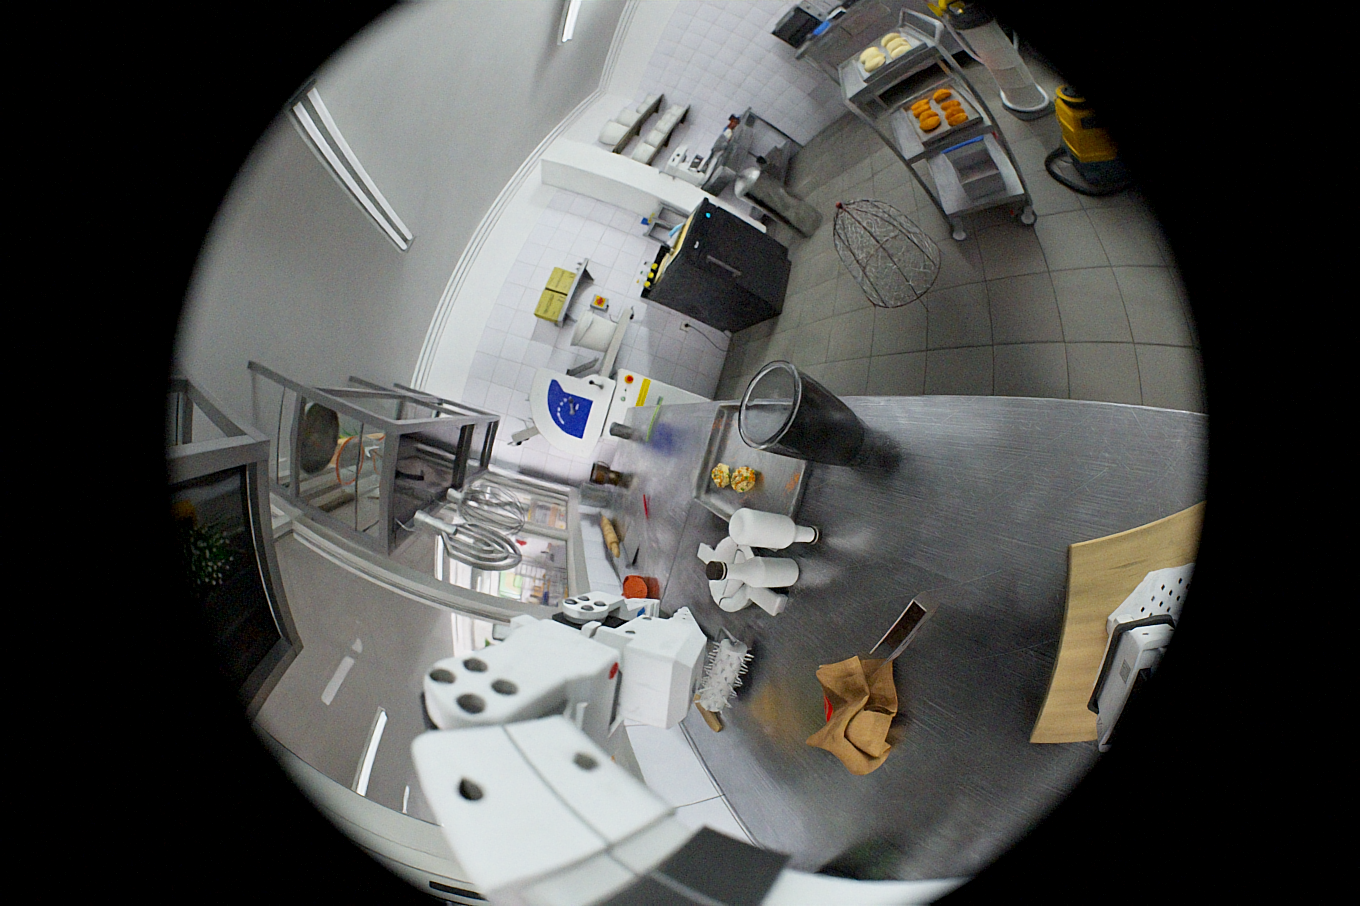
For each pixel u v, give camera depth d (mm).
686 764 318
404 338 1303
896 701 158
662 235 2289
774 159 2122
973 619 137
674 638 102
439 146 655
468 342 1799
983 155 373
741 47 1032
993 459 165
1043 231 337
